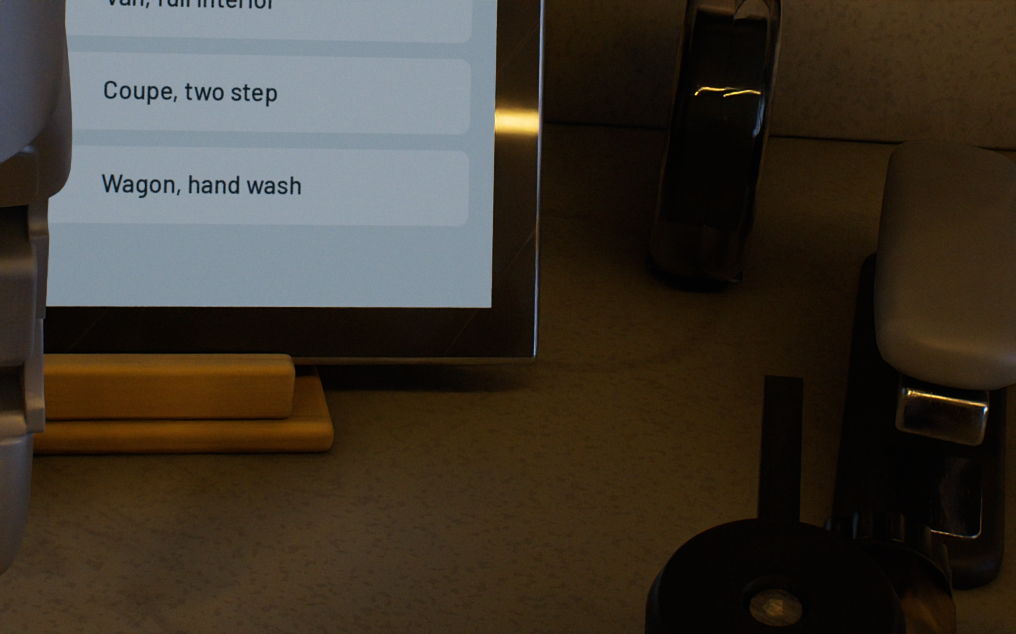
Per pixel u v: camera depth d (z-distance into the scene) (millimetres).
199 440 653
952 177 701
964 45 832
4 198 458
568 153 819
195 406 652
